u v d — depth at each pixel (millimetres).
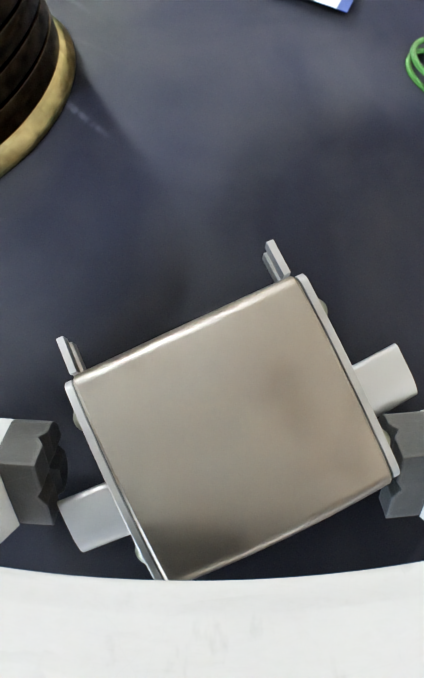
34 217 130
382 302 123
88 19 145
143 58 140
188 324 94
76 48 142
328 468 87
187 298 124
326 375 90
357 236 126
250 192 129
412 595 51
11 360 122
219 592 56
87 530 98
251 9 144
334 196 129
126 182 131
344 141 132
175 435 89
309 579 57
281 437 88
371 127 133
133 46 141
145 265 126
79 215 129
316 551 111
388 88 136
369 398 102
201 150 132
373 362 103
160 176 131
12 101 115
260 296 94
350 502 86
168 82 137
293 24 142
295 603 53
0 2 88
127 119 135
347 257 125
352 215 128
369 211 128
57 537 113
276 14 143
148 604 54
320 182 130
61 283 126
